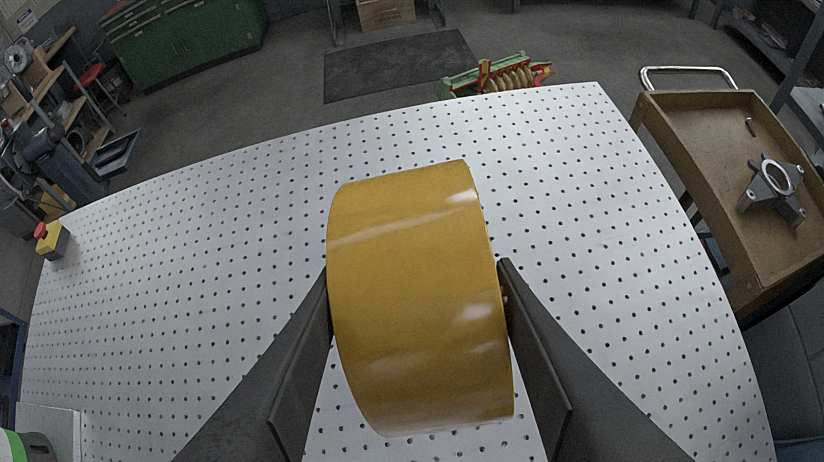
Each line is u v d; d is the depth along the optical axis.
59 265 0.538
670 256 0.450
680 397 0.351
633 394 0.364
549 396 0.070
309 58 2.329
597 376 0.066
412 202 0.120
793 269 0.418
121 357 0.430
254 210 0.552
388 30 2.426
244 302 0.470
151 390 0.403
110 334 0.451
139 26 1.911
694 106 0.692
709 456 0.303
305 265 0.493
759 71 2.074
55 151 0.734
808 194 0.543
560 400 0.064
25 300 1.497
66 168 0.788
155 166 1.943
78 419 0.364
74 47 2.085
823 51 1.601
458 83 1.674
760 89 1.941
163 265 0.513
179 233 0.544
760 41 1.973
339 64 2.228
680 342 0.387
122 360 0.427
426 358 0.104
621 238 0.473
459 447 0.359
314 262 0.494
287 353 0.078
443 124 0.611
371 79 2.096
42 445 0.301
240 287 0.482
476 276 0.105
